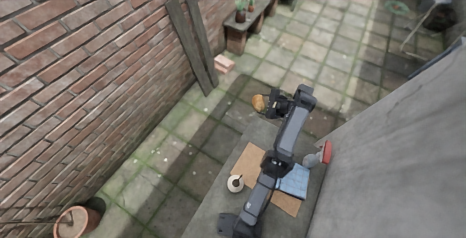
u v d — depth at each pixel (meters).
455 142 0.350
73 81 0.936
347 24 2.852
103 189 1.533
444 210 0.310
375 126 0.633
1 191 0.883
